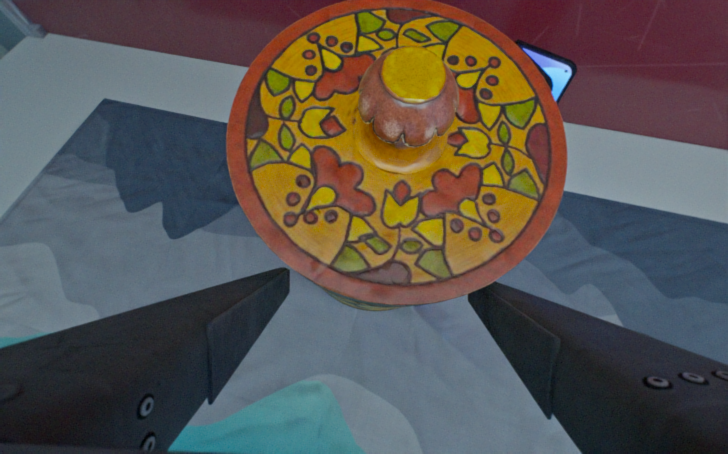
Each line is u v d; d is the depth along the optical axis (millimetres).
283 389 365
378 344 383
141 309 84
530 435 339
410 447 338
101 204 479
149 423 59
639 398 56
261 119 136
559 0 384
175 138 530
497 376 364
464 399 355
